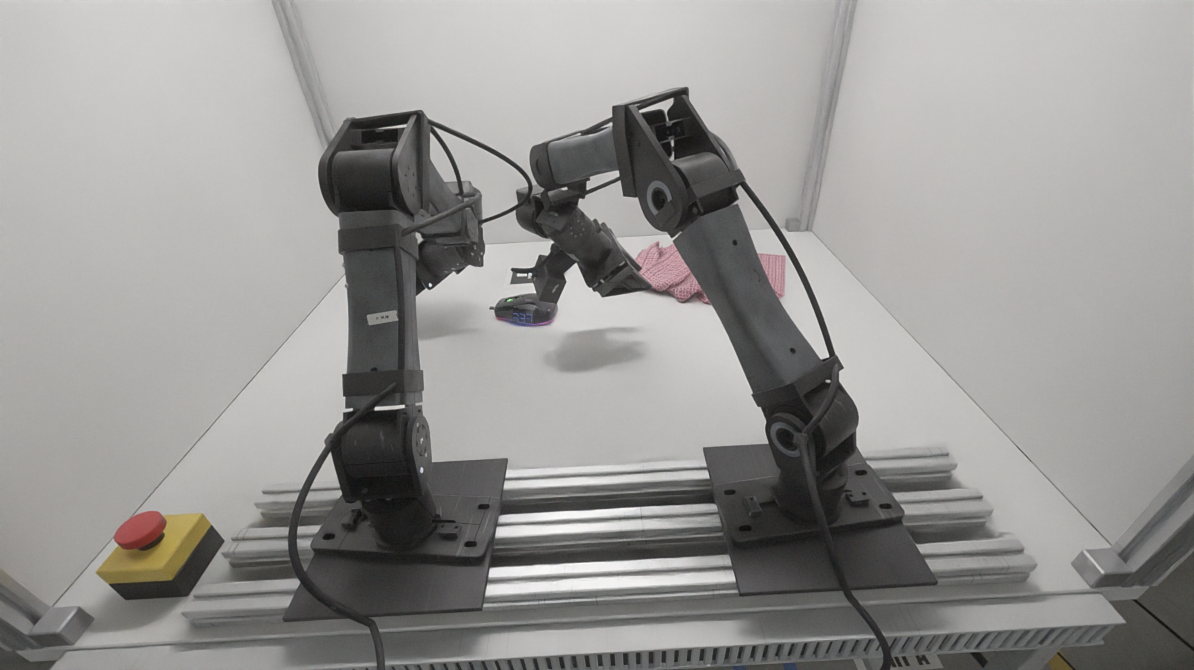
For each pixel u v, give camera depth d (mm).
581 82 1082
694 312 968
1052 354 598
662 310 979
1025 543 545
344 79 1064
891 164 905
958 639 492
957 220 745
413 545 520
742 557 507
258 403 798
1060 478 597
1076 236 560
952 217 756
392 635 497
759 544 518
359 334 492
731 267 489
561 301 1025
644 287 842
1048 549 539
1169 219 468
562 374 826
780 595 510
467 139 588
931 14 777
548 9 1006
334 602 432
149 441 657
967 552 509
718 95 1106
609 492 610
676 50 1054
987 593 503
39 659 509
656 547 561
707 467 609
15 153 523
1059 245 582
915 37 819
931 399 739
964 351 746
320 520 610
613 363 845
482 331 944
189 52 757
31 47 544
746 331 486
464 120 1117
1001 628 478
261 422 761
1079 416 568
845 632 481
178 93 733
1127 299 509
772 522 527
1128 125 499
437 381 825
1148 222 486
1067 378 581
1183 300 460
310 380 842
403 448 476
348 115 1103
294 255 988
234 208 833
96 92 612
